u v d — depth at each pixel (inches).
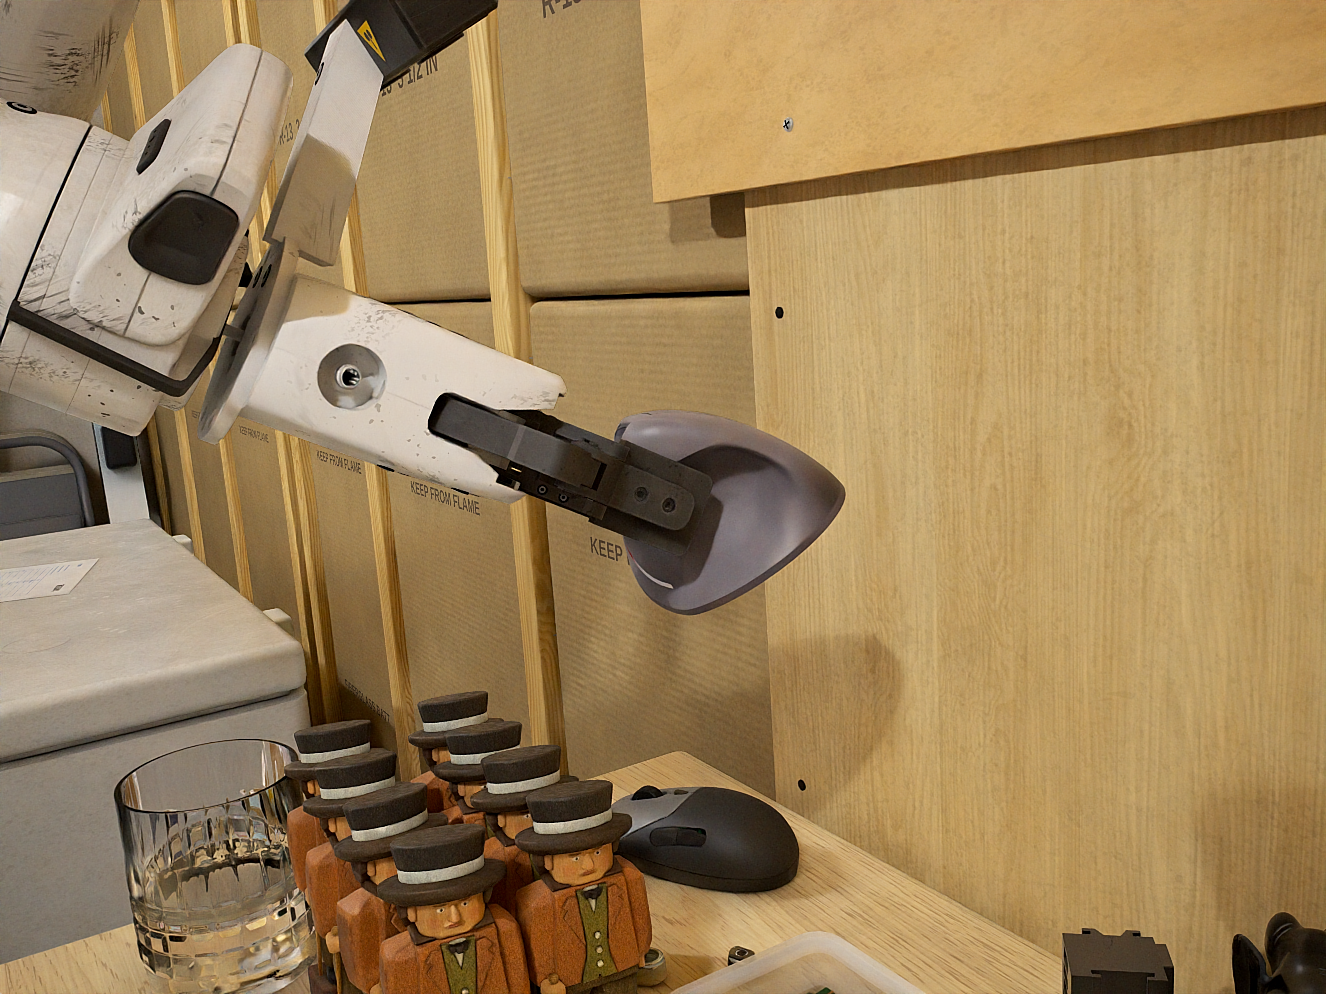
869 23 22.27
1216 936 19.47
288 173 15.65
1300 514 17.16
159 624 52.95
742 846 24.61
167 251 13.03
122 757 45.74
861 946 22.58
